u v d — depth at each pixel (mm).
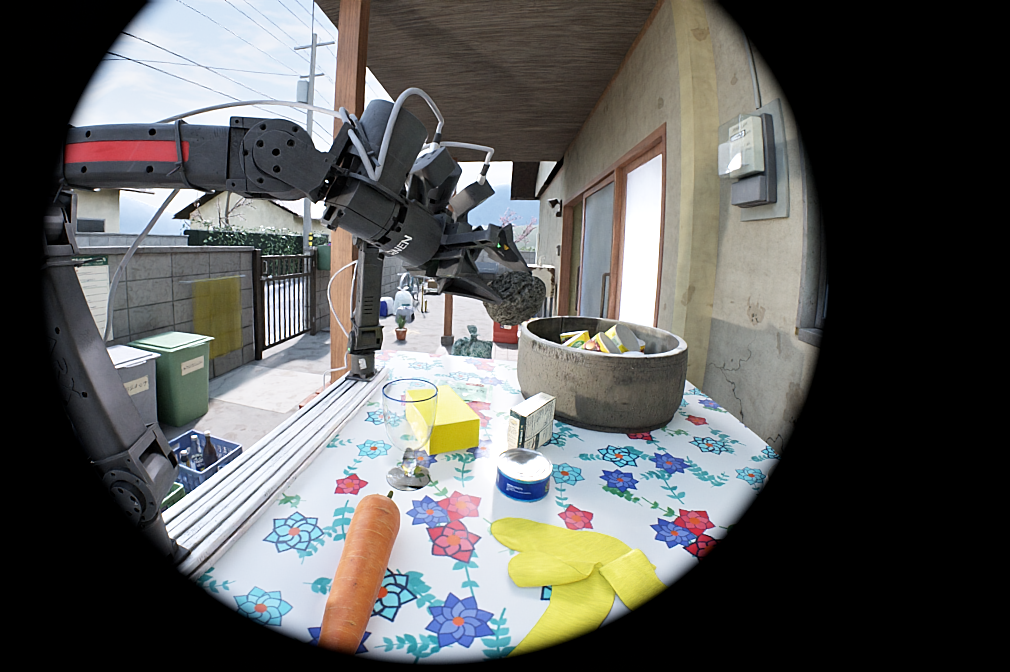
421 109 2813
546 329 1008
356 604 272
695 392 854
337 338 1460
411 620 291
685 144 1195
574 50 1820
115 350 1910
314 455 563
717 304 1126
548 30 1654
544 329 1004
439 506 466
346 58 1370
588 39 1698
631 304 1858
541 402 624
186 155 251
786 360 758
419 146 306
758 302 905
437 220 353
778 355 795
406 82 2330
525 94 2449
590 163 2707
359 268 805
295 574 336
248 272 3503
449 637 270
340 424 667
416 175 355
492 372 1017
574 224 3948
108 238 5779
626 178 1981
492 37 1755
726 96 1042
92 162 230
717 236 1137
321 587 323
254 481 453
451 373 1000
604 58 1869
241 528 382
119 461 252
